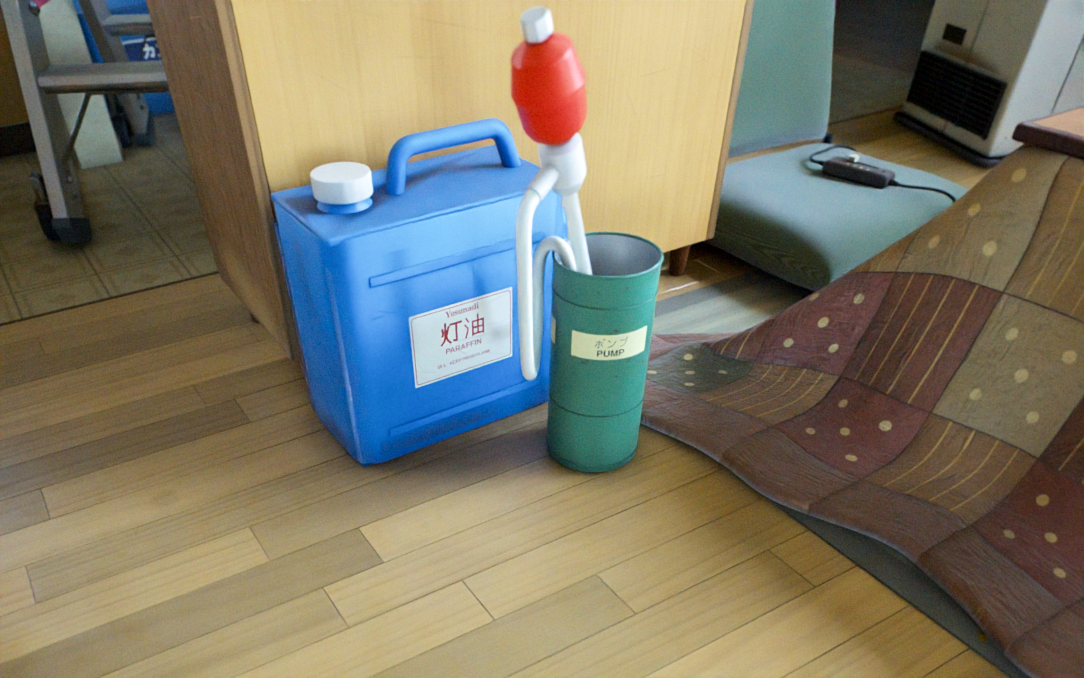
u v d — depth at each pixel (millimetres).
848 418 1096
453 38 1019
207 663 863
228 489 1075
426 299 989
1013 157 937
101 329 1400
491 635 884
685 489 1059
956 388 1013
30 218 1769
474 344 1069
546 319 1110
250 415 1201
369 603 922
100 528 1023
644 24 1141
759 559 962
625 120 1219
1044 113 1840
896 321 1047
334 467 1106
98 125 1956
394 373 1029
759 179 1516
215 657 869
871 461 1055
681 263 1491
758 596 919
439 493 1062
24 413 1215
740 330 1353
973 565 919
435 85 1043
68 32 1822
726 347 1187
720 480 1071
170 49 1094
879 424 1066
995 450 1009
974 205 963
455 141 971
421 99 1044
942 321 1003
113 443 1156
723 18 1200
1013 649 835
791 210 1416
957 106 1948
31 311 1453
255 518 1032
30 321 1425
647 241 962
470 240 972
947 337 1003
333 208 933
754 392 1177
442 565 965
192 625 902
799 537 989
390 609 915
